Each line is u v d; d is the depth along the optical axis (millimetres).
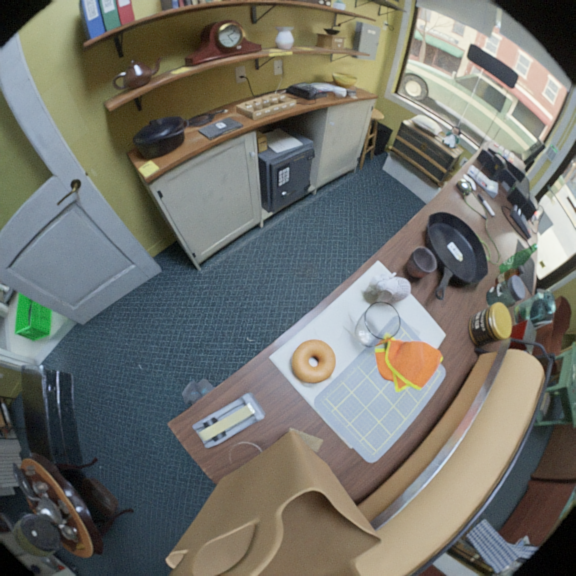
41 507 338
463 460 233
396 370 449
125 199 1159
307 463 228
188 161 906
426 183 1768
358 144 1685
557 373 1055
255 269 1642
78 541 355
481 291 540
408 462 347
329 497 159
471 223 646
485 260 533
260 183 1498
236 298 1562
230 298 1563
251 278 1616
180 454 1167
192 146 878
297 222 1797
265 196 1571
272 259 1670
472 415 289
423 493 235
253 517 152
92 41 220
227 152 1017
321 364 450
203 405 451
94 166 845
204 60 643
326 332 509
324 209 1851
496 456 192
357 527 170
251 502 191
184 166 914
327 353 452
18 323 1246
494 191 692
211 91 949
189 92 877
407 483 290
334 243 1719
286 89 1093
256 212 1582
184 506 1011
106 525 618
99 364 1375
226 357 1414
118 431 1196
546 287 1217
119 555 670
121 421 1227
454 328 501
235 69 889
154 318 1513
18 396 1173
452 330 499
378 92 1690
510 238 632
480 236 624
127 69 479
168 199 999
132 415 1250
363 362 478
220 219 1397
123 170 1003
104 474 1040
